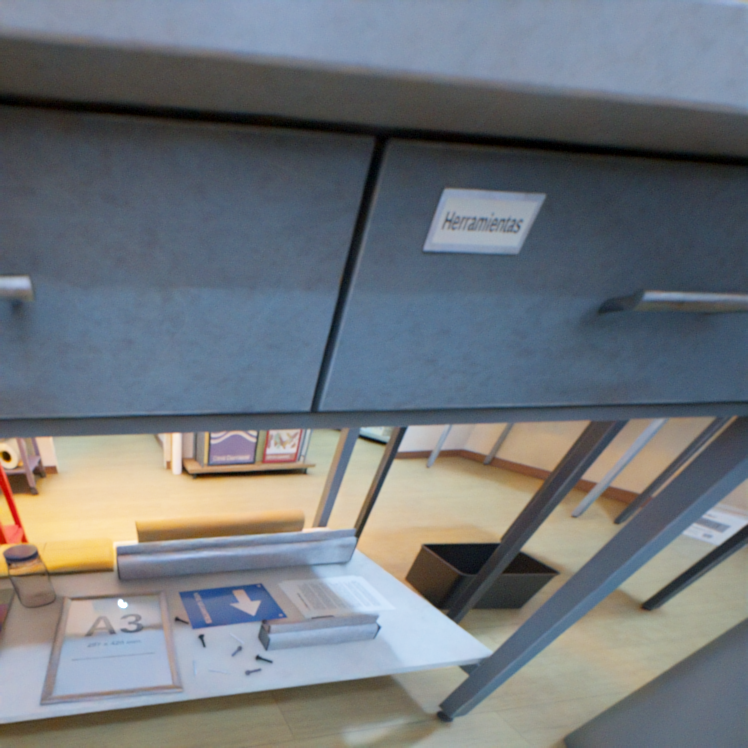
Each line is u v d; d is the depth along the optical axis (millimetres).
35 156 194
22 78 172
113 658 786
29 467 2289
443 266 255
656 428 1720
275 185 215
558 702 969
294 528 1262
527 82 179
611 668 1074
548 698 980
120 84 176
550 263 264
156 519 1187
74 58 160
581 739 823
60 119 187
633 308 263
